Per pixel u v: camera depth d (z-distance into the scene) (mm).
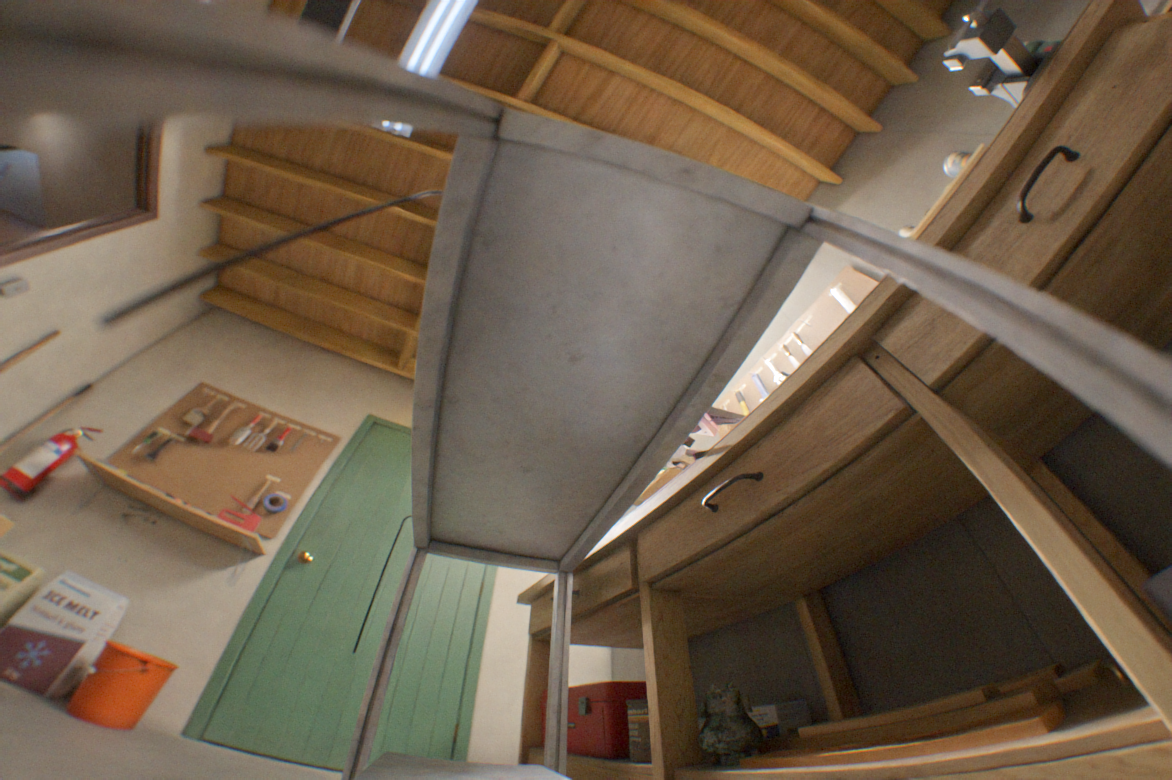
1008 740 169
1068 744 124
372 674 590
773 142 1675
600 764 546
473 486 795
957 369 431
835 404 582
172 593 941
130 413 1394
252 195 1886
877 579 833
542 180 433
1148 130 210
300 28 80
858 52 1438
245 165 1763
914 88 1406
